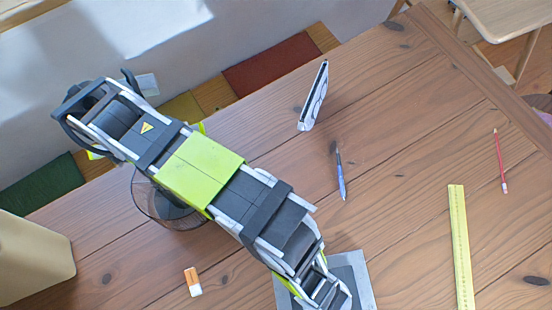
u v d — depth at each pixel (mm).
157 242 866
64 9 940
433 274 808
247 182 383
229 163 392
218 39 1279
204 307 808
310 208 360
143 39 1125
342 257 814
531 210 847
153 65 1219
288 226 356
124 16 1037
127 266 850
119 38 1081
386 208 866
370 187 886
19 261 688
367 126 945
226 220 367
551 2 1030
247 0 1216
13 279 737
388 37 1040
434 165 897
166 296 821
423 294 795
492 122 930
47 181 1236
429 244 832
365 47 1032
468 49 1012
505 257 813
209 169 392
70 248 861
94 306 822
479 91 964
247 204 373
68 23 972
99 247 869
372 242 839
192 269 827
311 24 1468
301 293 545
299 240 405
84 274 848
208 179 387
